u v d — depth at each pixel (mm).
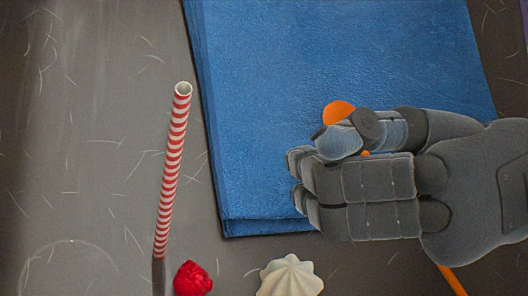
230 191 699
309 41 756
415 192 516
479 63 749
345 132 512
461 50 754
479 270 693
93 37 772
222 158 711
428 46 757
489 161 528
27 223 704
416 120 532
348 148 512
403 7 772
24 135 735
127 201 712
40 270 689
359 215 525
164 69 760
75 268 690
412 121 531
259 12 766
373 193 520
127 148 731
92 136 735
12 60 762
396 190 516
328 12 767
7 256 694
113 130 737
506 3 789
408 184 514
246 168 709
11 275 688
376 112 528
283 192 701
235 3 768
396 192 516
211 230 703
